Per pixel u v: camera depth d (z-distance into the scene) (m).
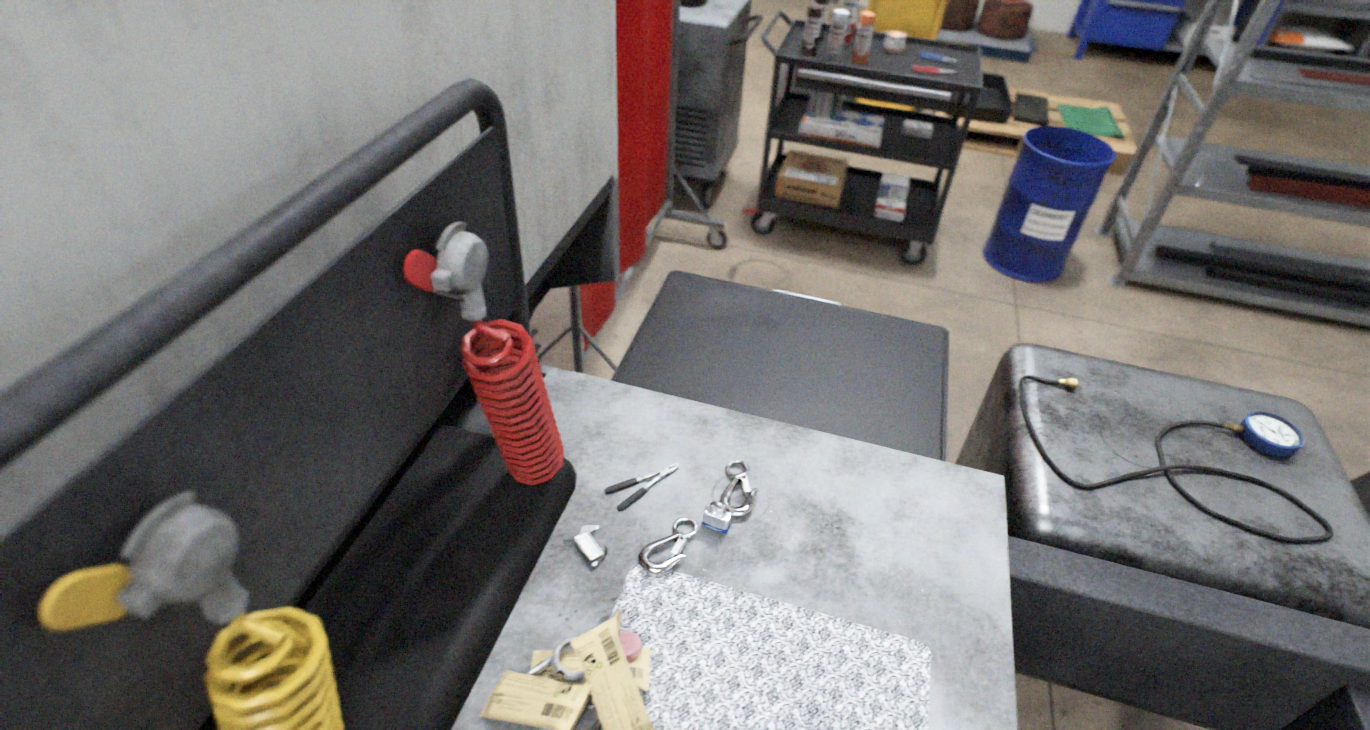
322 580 1.006
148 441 0.524
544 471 1.103
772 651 1.015
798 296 1.881
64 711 0.510
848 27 3.239
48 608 0.462
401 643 0.946
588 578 1.087
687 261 3.481
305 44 0.759
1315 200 3.132
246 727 0.605
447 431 1.225
